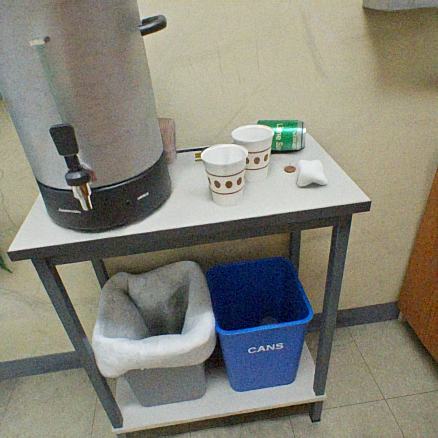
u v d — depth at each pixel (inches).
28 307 44.00
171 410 39.40
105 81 19.42
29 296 43.05
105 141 20.88
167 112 32.74
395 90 34.01
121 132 21.18
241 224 24.32
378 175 39.09
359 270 46.92
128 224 24.64
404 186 40.29
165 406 39.83
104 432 43.73
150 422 38.55
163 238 24.23
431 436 40.17
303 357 43.20
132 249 25.64
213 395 40.36
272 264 41.04
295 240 40.04
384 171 38.89
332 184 26.52
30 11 16.75
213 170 23.59
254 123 30.76
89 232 24.27
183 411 39.19
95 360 32.56
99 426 44.37
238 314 44.45
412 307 46.84
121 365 31.56
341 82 33.01
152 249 25.84
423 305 43.96
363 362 48.15
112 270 42.27
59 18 17.14
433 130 36.81
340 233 26.76
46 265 25.34
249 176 27.64
